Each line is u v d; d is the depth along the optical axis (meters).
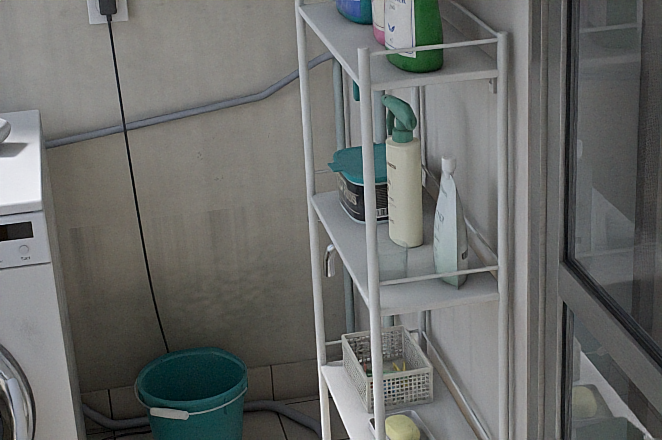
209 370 3.140
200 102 3.041
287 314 3.285
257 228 3.185
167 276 3.182
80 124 3.002
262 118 3.086
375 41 1.997
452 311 2.338
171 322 3.228
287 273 3.244
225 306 3.243
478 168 2.070
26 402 2.489
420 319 2.496
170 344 3.250
